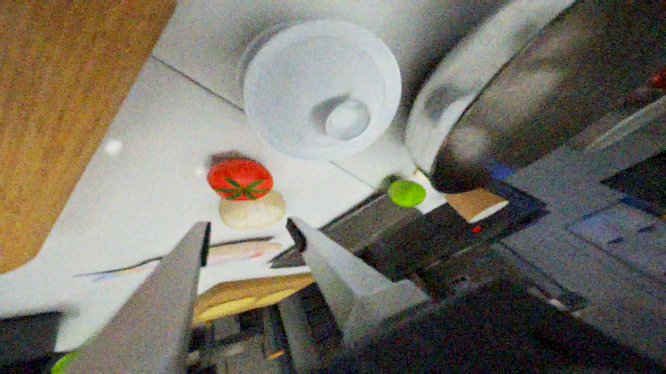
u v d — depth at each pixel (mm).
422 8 149
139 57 90
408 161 322
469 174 274
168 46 115
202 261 78
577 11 159
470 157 286
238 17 116
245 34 123
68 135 96
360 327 57
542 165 2049
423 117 150
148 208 203
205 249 79
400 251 1902
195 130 158
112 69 85
